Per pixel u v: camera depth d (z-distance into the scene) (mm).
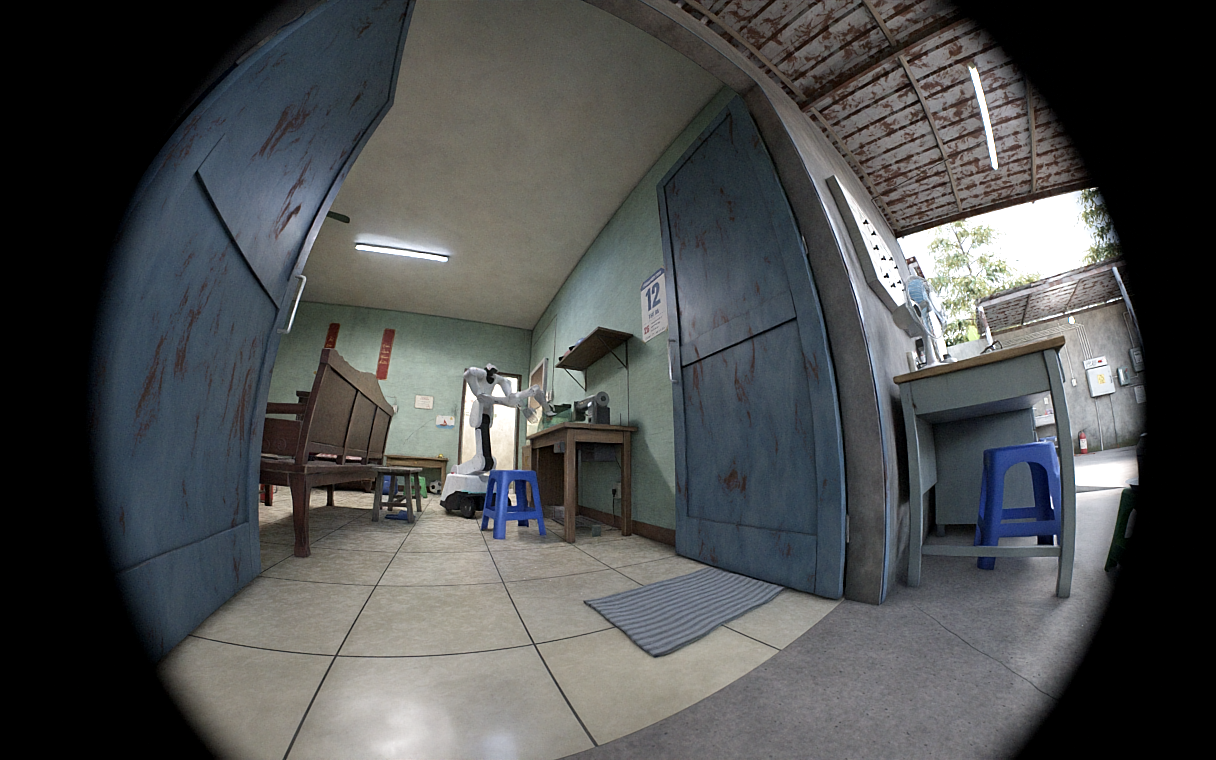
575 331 3509
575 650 656
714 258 1443
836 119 1658
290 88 339
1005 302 2833
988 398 579
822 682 428
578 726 391
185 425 345
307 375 3607
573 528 1856
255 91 233
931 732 205
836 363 909
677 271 1729
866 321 882
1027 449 575
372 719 304
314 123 537
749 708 406
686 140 1844
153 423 242
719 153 1385
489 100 1549
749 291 1237
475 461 2732
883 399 840
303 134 513
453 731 335
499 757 299
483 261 3529
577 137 1965
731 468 1279
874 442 777
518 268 3747
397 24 609
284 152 468
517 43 1162
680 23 865
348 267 3149
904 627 516
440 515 2497
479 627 727
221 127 204
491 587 1038
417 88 1315
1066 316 2321
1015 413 810
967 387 641
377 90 837
